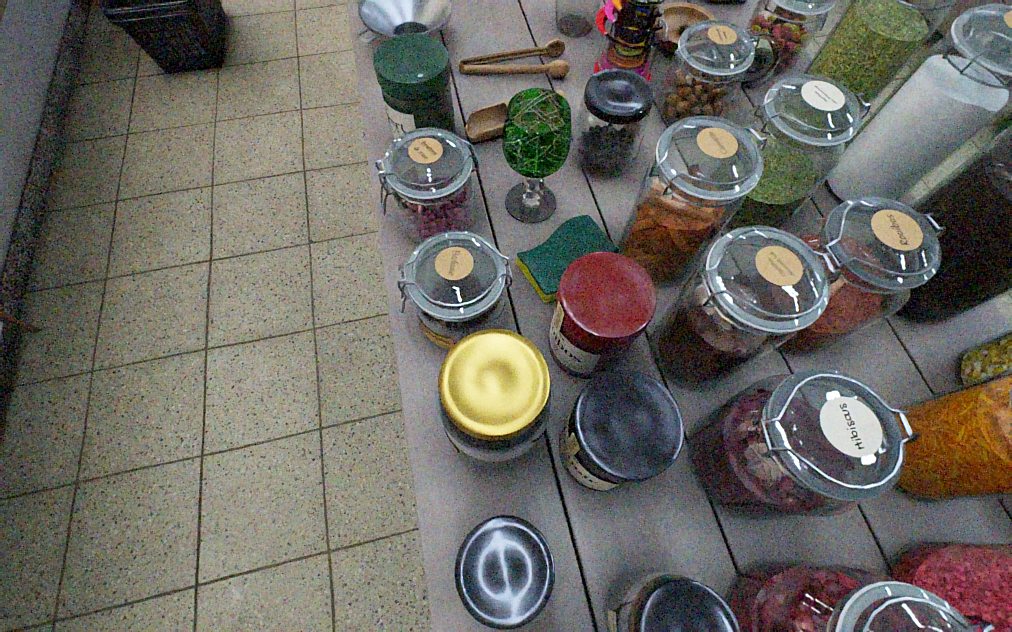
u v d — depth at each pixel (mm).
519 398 337
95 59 1813
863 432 331
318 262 1450
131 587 1074
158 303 1379
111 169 1587
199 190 1557
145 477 1175
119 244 1462
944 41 475
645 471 357
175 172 1587
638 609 334
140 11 1551
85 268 1423
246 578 1087
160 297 1387
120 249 1454
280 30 1910
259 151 1635
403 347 527
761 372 524
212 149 1634
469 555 338
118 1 1624
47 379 1275
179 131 1666
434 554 440
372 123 671
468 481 468
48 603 1057
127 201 1532
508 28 767
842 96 476
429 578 431
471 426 327
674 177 415
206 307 1377
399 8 728
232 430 1228
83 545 1108
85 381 1275
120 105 1713
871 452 325
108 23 1905
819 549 449
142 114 1697
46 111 1600
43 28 1674
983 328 553
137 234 1479
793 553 447
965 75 455
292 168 1606
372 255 1465
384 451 1214
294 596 1074
